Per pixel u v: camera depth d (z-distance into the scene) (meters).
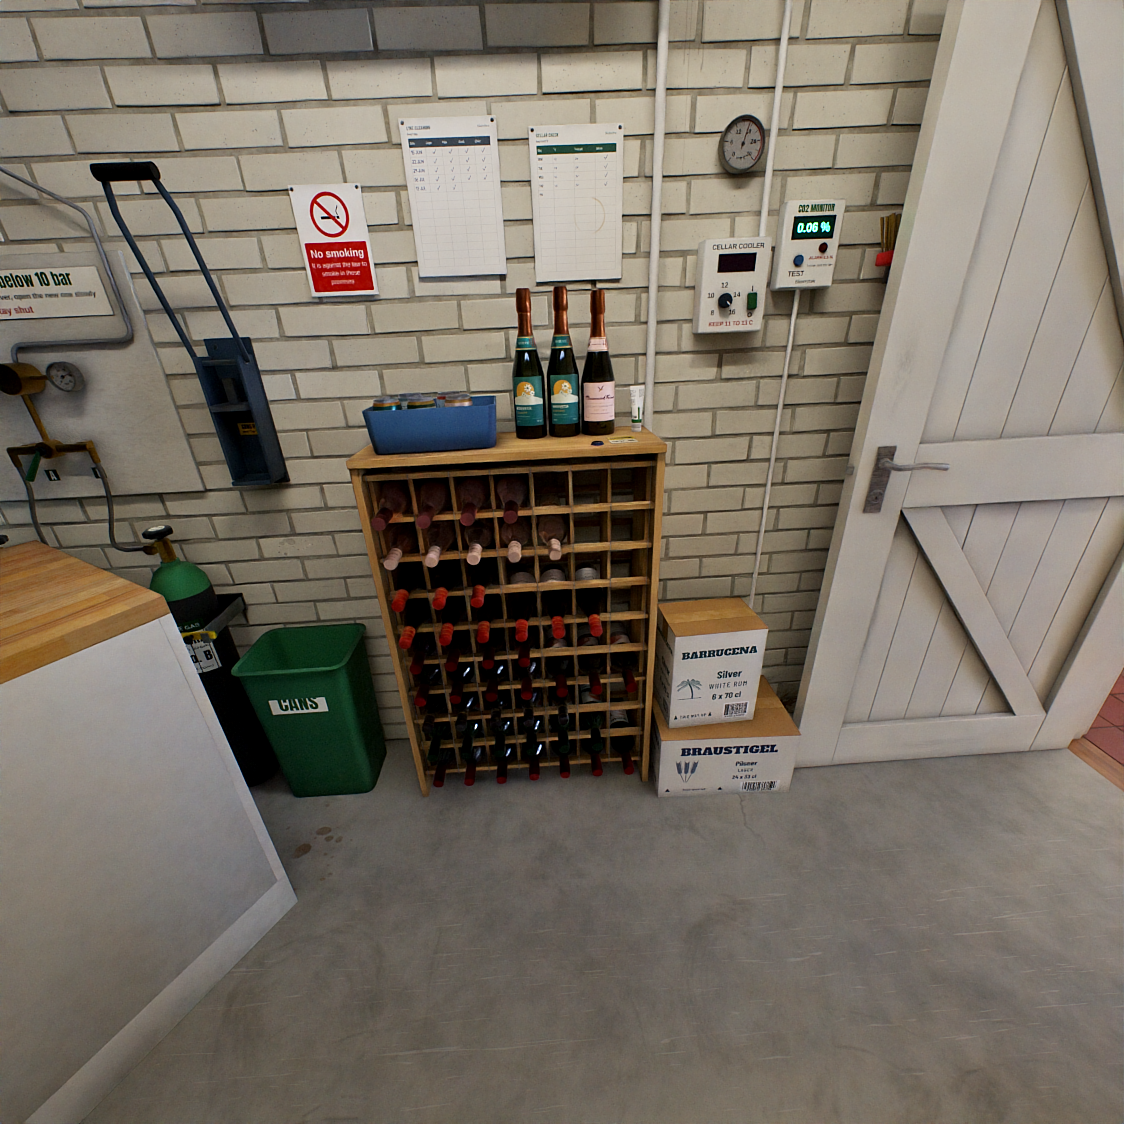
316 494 1.397
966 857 1.324
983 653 1.442
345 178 1.098
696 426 1.367
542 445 1.157
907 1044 0.988
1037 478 1.211
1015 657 1.454
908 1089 0.930
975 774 1.562
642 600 1.339
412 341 1.243
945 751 1.607
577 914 1.235
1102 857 1.309
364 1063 0.996
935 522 1.251
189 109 1.036
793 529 1.523
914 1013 1.031
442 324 1.230
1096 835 1.364
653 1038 1.013
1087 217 0.996
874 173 1.141
